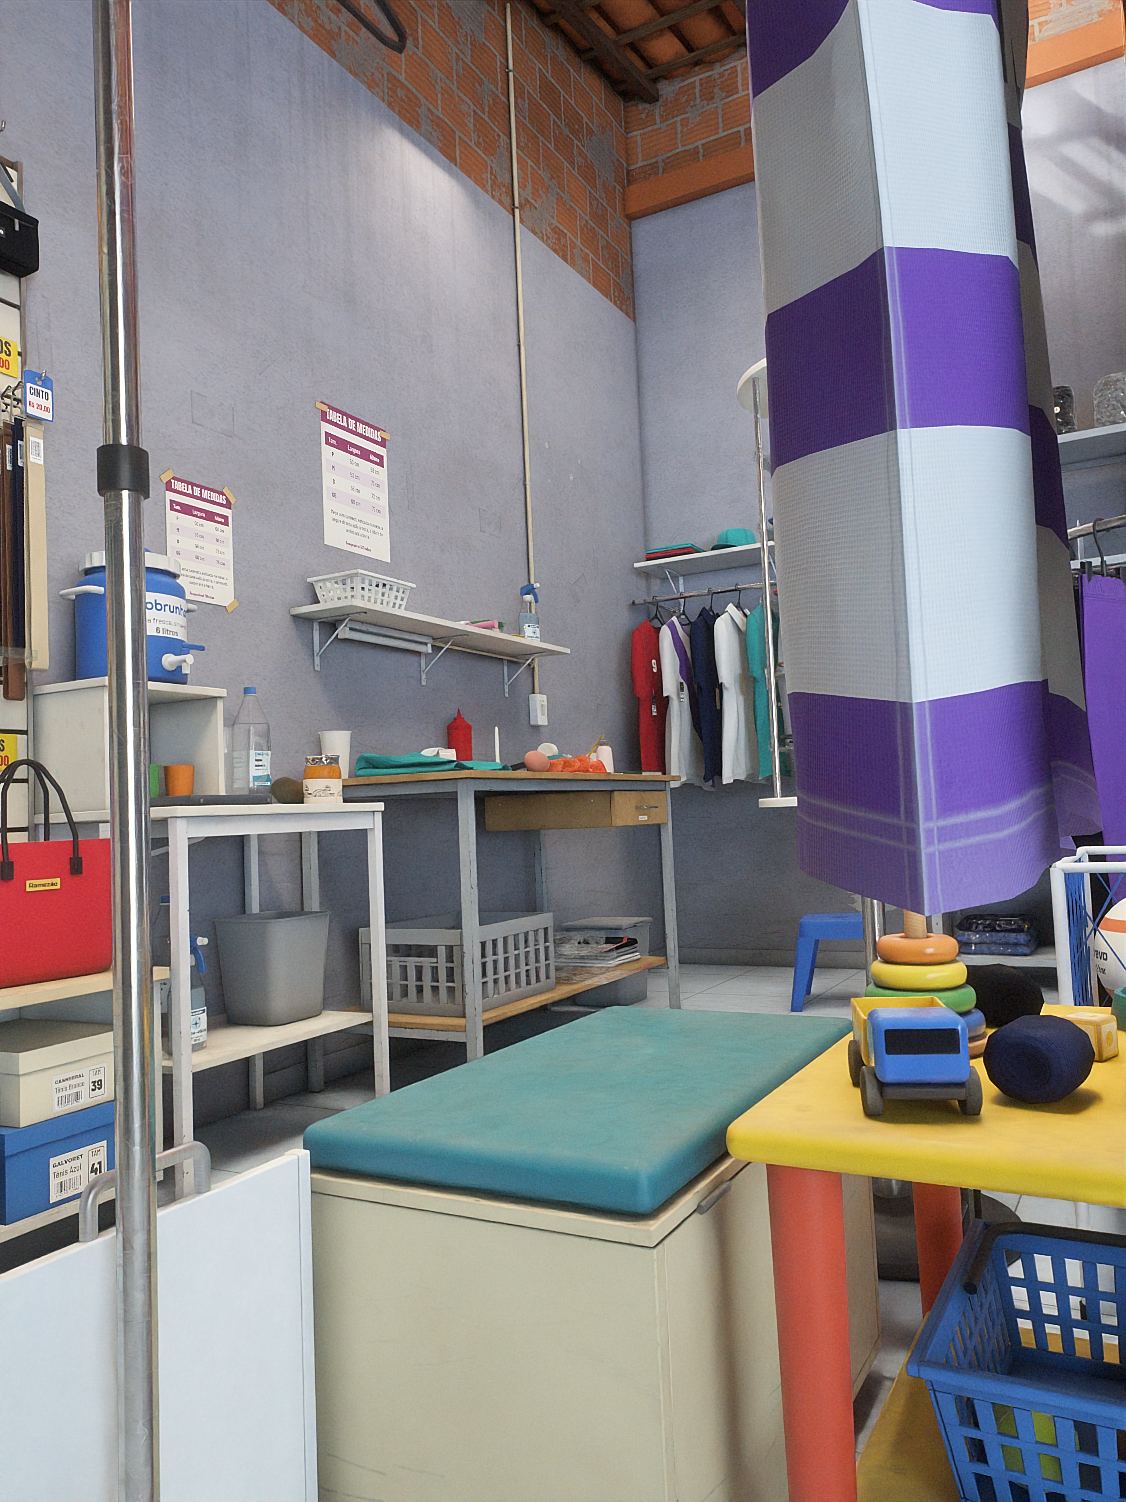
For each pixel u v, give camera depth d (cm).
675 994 370.0
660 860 505.1
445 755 324.6
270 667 292.3
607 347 491.6
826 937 372.5
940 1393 81.6
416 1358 89.1
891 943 96.9
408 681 345.3
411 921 313.0
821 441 32.5
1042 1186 67.4
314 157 322.6
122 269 73.6
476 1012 264.9
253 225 298.2
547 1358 83.4
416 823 344.0
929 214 31.0
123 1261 69.6
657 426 513.9
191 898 263.8
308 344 314.5
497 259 411.5
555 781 307.4
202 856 267.6
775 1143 75.4
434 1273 88.6
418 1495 88.6
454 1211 87.4
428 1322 88.7
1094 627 209.5
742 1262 94.1
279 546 298.4
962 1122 75.1
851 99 32.0
